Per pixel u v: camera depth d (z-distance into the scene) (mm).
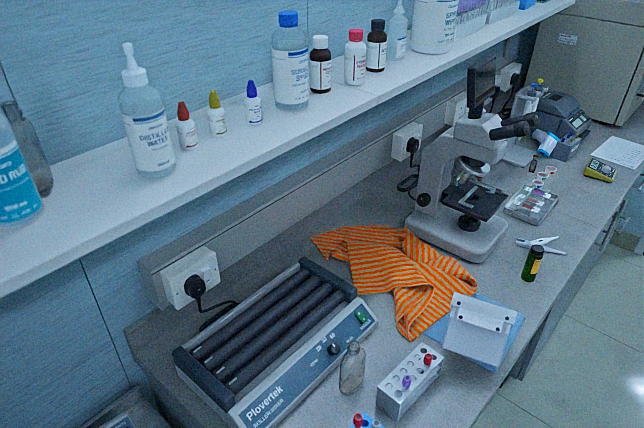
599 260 2542
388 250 1245
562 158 1677
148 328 1019
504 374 979
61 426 967
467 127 1129
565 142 1662
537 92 1560
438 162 1238
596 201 1482
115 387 1039
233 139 811
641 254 2571
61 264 580
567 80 1919
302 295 1066
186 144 772
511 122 1117
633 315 2231
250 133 829
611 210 1444
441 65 1116
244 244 1098
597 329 2164
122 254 914
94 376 981
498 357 908
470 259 1239
